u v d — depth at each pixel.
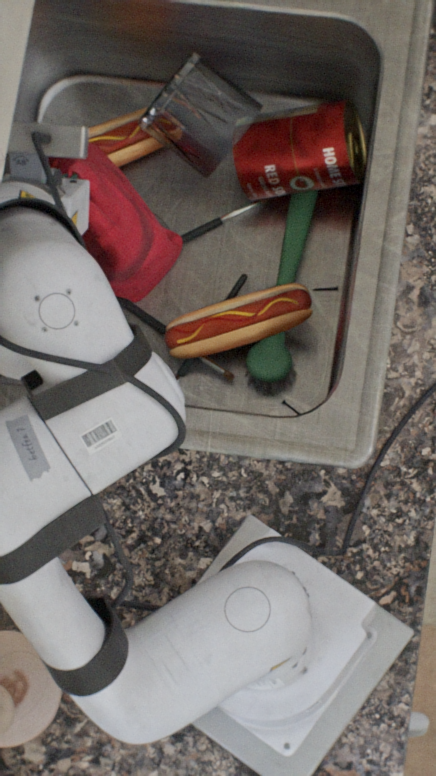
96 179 1.743
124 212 1.782
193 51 1.846
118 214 1.773
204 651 1.312
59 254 1.204
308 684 1.507
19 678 1.606
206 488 1.643
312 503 1.632
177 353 1.812
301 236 1.839
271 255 1.868
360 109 1.877
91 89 1.927
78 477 1.224
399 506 1.625
